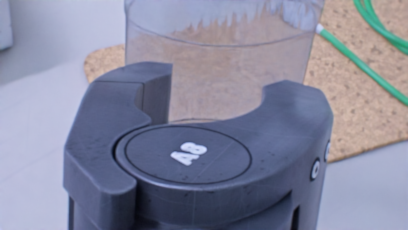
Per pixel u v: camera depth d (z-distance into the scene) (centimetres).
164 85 35.8
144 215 27.9
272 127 31.2
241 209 28.1
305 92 35.9
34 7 63.6
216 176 27.9
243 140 30.2
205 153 29.2
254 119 31.7
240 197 27.9
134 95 32.6
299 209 31.5
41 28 62.5
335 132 58.5
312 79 60.9
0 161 56.2
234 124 31.2
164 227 27.7
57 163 56.4
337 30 63.6
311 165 31.4
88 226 27.9
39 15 63.2
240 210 28.1
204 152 29.2
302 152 30.2
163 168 28.1
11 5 63.6
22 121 58.0
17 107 58.6
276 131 31.0
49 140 57.3
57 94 59.4
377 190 56.7
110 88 33.0
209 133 30.4
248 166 28.6
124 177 27.4
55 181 55.6
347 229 55.0
